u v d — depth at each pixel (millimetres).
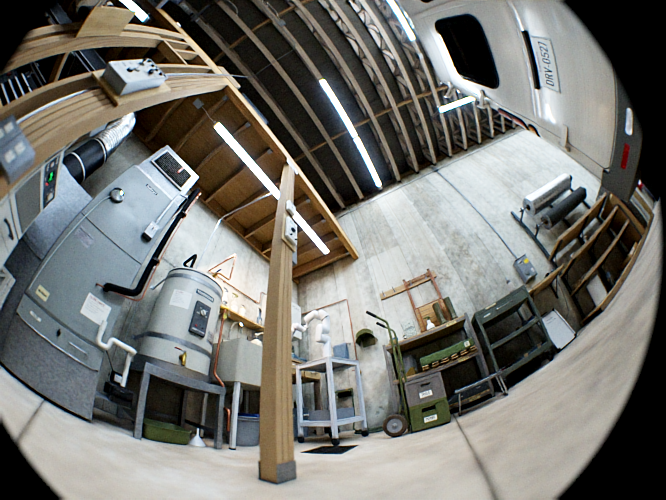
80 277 590
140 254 997
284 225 1373
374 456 645
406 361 1840
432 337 1940
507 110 782
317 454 837
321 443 1198
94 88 337
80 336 484
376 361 2285
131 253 939
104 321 608
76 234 616
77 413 258
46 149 192
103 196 828
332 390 1400
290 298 1075
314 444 1171
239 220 3025
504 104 768
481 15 325
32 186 212
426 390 1124
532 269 1532
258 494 287
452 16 530
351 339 2678
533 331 1242
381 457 604
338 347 2616
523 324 1208
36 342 234
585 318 656
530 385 594
